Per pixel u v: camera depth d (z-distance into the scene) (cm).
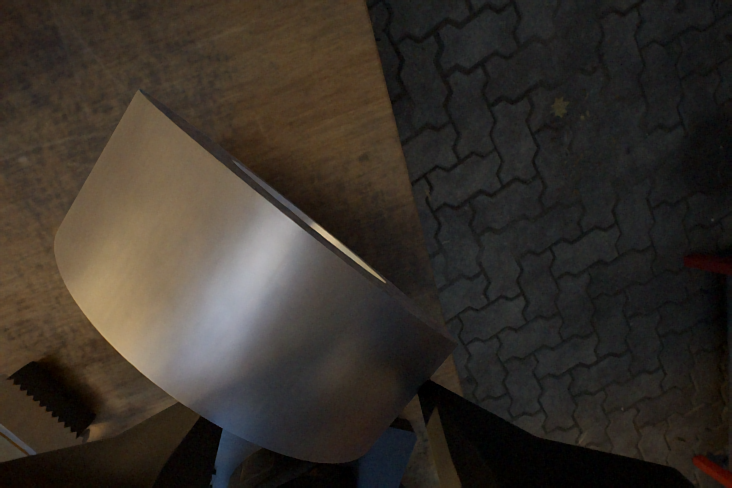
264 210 8.0
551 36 100.7
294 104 20.5
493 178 109.5
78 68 19.2
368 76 20.4
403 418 26.4
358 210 22.3
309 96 20.4
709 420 139.5
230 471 24.6
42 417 18.5
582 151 109.4
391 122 21.1
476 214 112.2
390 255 23.1
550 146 108.3
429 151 106.1
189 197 8.3
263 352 8.6
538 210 113.1
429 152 106.1
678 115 108.7
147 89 19.7
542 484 6.9
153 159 8.7
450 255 114.8
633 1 99.8
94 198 9.8
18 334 22.7
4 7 18.3
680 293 124.3
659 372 132.2
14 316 22.4
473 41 99.5
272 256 8.1
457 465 9.0
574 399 132.9
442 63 100.3
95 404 24.3
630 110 107.3
